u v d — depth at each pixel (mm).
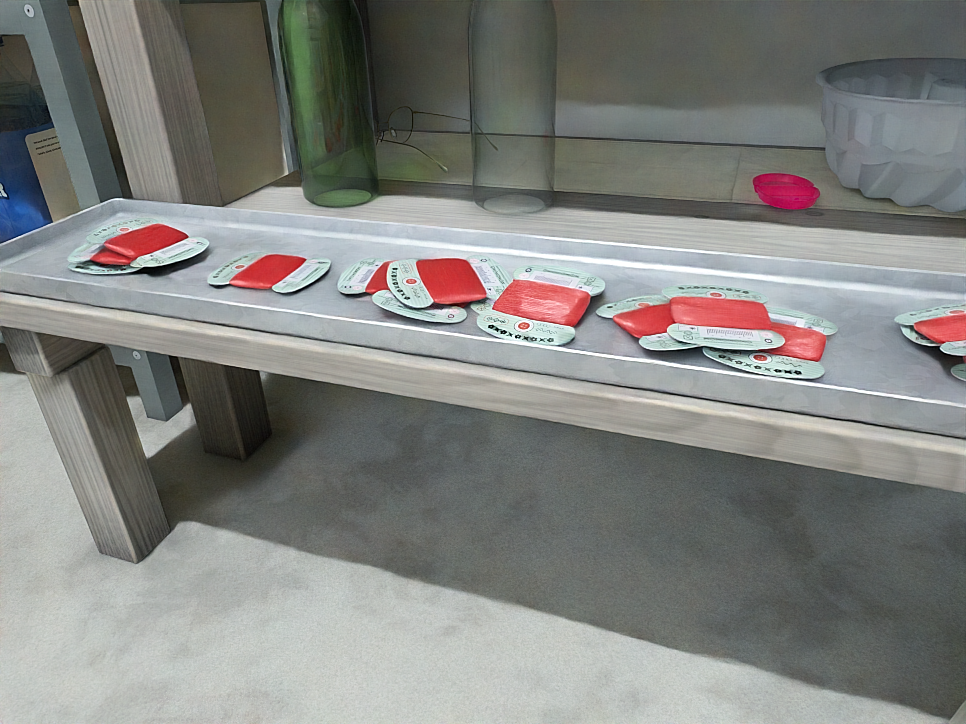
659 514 739
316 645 616
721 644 601
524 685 575
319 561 701
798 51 828
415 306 469
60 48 708
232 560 707
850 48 810
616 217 661
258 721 557
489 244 577
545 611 638
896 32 788
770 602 637
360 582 676
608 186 742
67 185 1014
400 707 563
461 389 432
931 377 393
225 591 673
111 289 509
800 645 597
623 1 866
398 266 512
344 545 718
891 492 754
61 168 1001
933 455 350
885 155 624
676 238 610
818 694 559
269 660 605
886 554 680
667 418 392
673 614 630
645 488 775
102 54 634
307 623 637
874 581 653
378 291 491
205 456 855
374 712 560
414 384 443
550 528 728
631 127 933
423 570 686
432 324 471
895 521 717
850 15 795
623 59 897
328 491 791
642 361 390
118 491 668
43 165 975
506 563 689
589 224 648
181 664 605
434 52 975
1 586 689
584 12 887
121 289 505
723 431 384
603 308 479
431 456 838
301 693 577
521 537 718
